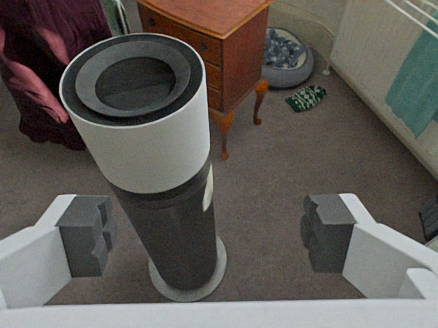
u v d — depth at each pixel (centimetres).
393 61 142.3
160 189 61.7
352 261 8.8
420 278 6.7
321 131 172.6
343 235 8.7
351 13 158.0
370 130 172.9
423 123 130.1
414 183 153.3
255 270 129.3
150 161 54.1
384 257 7.9
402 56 137.4
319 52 211.7
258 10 117.2
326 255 9.0
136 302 122.4
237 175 156.0
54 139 151.0
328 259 9.1
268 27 208.5
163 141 51.4
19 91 124.8
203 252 98.7
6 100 186.7
